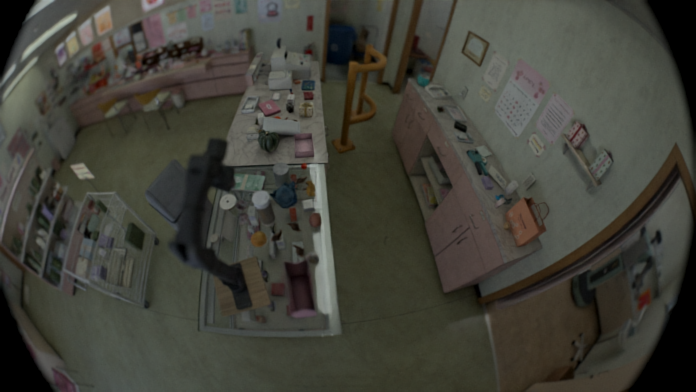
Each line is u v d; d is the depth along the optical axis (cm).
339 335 145.8
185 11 216.7
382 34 389.7
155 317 124.4
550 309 150.3
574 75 69.2
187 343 119.5
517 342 133.7
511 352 128.0
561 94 83.6
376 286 173.4
